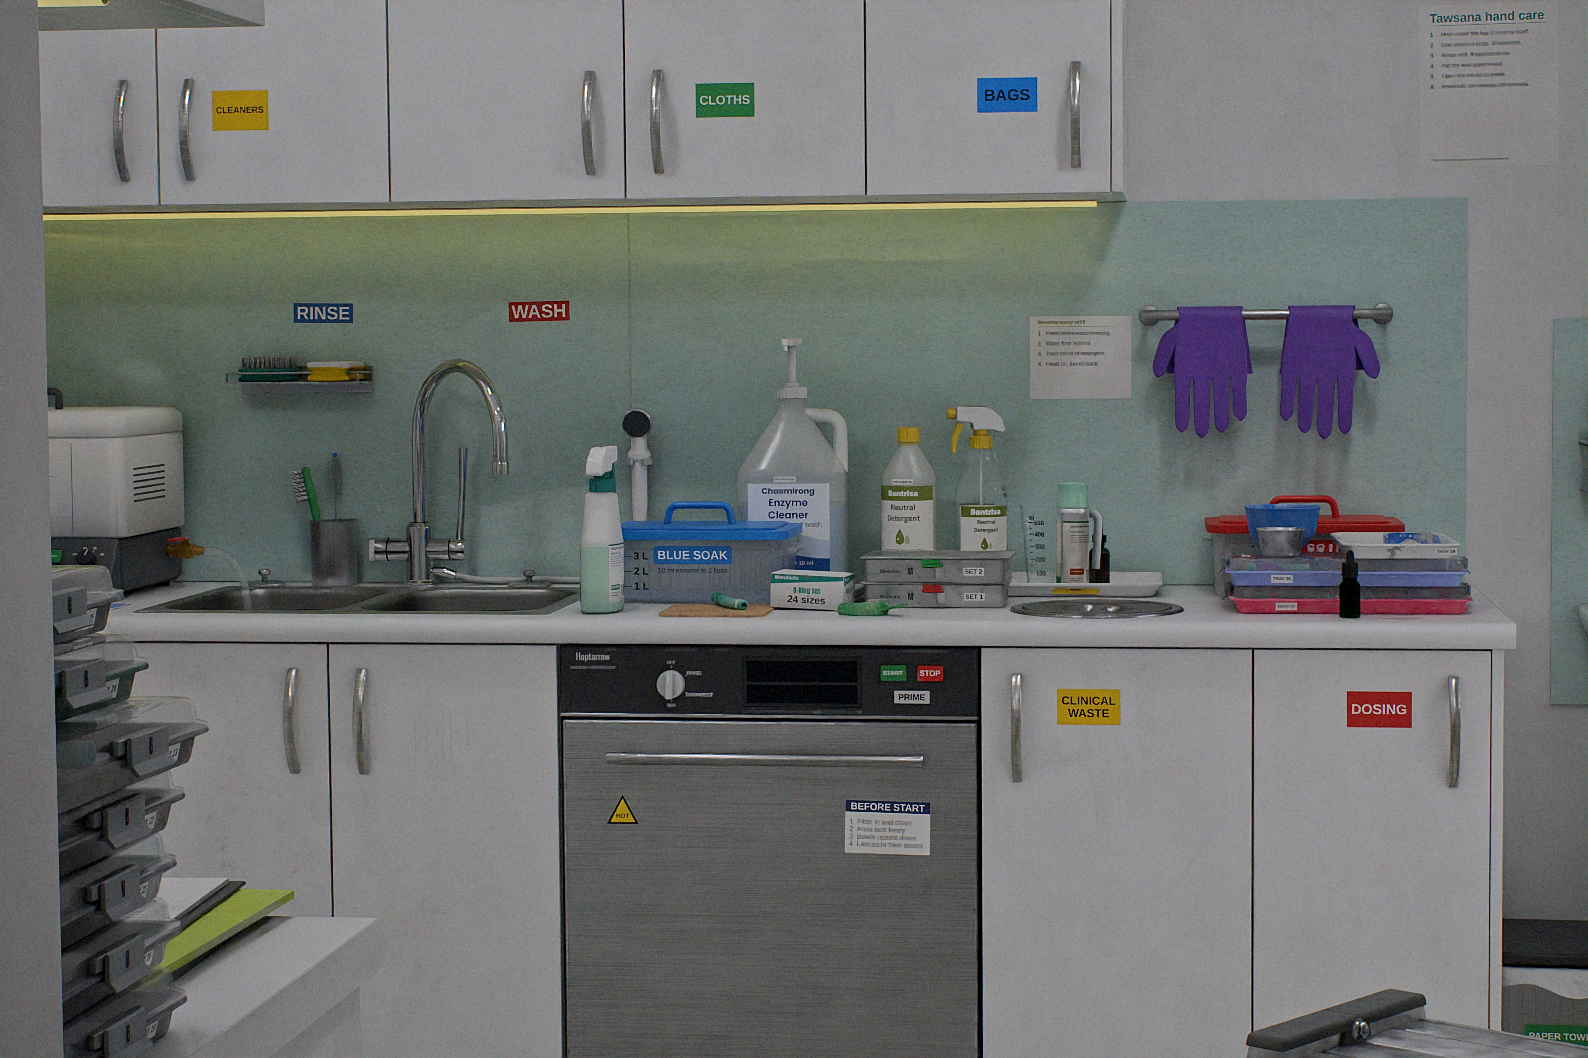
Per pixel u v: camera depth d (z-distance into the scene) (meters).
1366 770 4.086
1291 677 4.091
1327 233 4.605
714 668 4.195
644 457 4.702
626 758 4.174
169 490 4.747
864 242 4.699
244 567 4.866
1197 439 4.652
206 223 4.836
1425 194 4.588
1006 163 4.327
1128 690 4.121
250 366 4.790
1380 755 4.082
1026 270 4.669
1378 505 4.622
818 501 4.570
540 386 4.782
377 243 4.802
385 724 4.262
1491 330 4.589
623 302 4.756
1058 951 4.158
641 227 4.744
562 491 4.789
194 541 4.874
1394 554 4.169
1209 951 4.130
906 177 4.348
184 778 4.307
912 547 4.591
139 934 1.676
